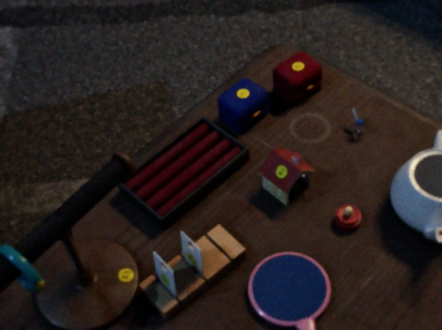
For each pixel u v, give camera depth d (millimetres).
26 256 843
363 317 943
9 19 2616
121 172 916
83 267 962
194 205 1082
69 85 2360
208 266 986
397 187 1004
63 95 2332
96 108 2280
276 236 1036
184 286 970
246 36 2439
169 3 2593
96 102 2298
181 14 2546
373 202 1060
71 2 2649
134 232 1063
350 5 2495
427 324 929
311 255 1011
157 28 2508
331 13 2477
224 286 991
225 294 983
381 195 1066
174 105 2258
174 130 1188
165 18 2540
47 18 2600
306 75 1168
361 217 1044
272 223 1052
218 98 1156
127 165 920
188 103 2258
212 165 1104
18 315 991
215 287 991
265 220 1056
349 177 1093
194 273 981
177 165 1108
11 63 2457
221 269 985
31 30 2564
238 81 1173
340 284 977
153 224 1069
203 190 1077
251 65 1273
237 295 980
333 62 2319
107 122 2236
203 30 2479
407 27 2396
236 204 1080
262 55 1287
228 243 1008
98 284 989
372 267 990
